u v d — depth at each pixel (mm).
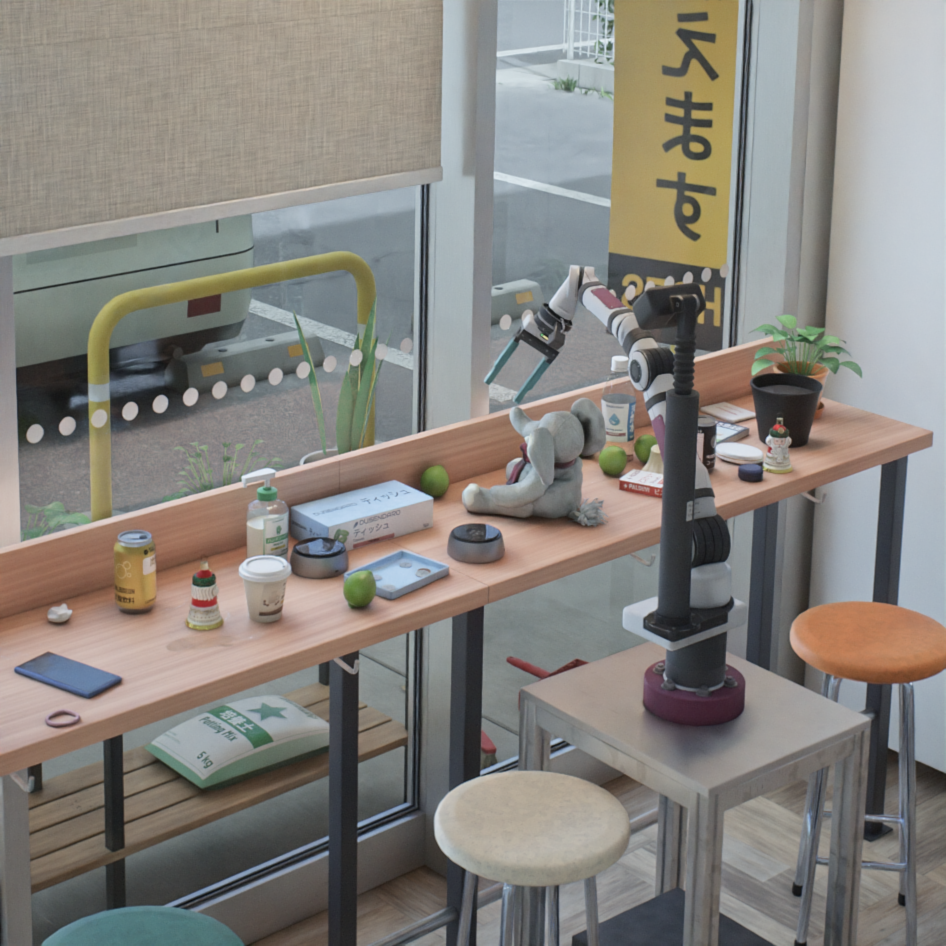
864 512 4734
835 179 4667
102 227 3503
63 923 4147
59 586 3435
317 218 10043
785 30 4574
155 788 4310
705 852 3303
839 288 4700
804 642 4002
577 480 3847
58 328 6812
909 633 4034
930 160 4472
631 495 3964
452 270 4060
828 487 4801
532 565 3626
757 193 4695
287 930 4139
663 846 3909
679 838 3904
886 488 4373
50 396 7351
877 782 4509
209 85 3606
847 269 4676
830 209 4737
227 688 3189
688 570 3393
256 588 3356
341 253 6628
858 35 4567
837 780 3544
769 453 4104
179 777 4365
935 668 3938
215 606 3353
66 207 3456
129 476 6595
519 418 3865
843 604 4163
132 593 3383
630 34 5168
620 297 5305
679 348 3318
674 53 5112
